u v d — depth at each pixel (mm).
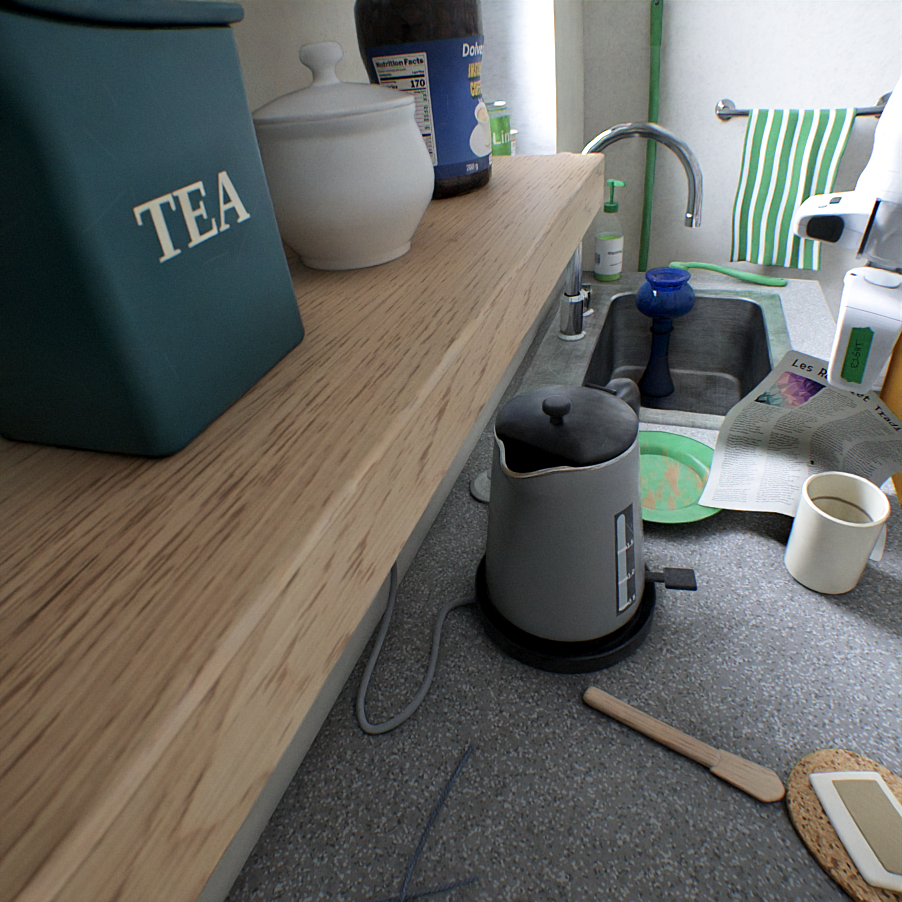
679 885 388
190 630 111
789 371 607
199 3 146
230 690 109
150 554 129
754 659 529
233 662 109
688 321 1249
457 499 751
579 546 477
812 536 558
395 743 498
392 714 520
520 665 548
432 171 278
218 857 109
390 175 253
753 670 520
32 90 111
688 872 394
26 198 121
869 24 1162
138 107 134
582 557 482
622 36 1310
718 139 1362
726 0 1205
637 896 386
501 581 538
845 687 493
